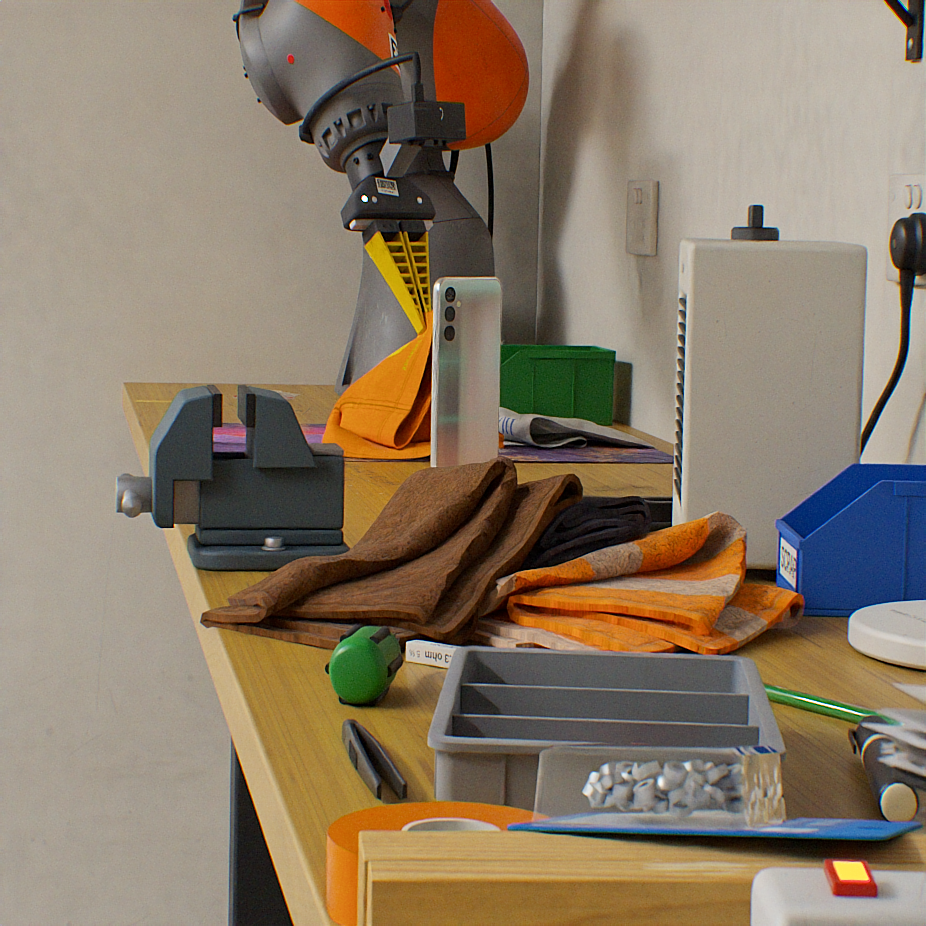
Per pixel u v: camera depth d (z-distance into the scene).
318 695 1.215
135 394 3.006
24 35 3.140
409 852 0.755
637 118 2.732
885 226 1.923
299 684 1.241
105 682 3.232
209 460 1.611
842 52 2.030
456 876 0.729
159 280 3.197
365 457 2.316
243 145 3.201
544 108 3.246
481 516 1.432
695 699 1.099
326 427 2.431
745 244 1.598
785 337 1.600
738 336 1.602
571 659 1.166
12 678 3.209
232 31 3.186
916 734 0.573
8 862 3.230
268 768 1.062
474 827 0.869
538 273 3.281
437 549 1.427
